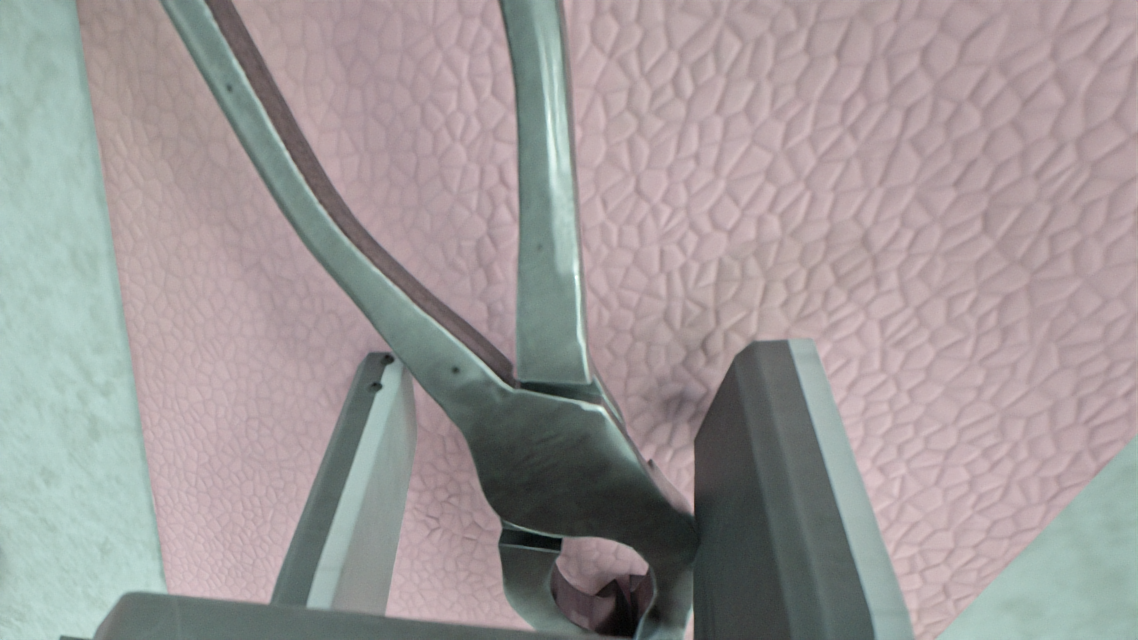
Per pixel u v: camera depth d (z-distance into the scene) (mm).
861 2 68
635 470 84
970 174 73
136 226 115
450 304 103
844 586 57
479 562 131
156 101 101
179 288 119
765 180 80
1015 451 86
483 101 85
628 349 97
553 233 71
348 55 88
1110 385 79
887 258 80
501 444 89
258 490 142
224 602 57
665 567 92
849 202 78
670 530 88
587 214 89
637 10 75
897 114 72
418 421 117
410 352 85
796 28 71
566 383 86
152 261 118
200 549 161
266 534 149
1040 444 85
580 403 81
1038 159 70
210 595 170
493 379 83
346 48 87
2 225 130
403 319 83
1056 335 78
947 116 71
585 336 77
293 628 54
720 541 79
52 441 163
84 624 210
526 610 106
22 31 106
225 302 117
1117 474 87
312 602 68
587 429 83
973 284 78
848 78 72
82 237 124
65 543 187
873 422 91
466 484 121
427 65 85
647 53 77
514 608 106
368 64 88
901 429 90
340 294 108
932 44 68
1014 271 76
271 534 148
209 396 131
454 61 84
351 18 85
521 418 85
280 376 122
